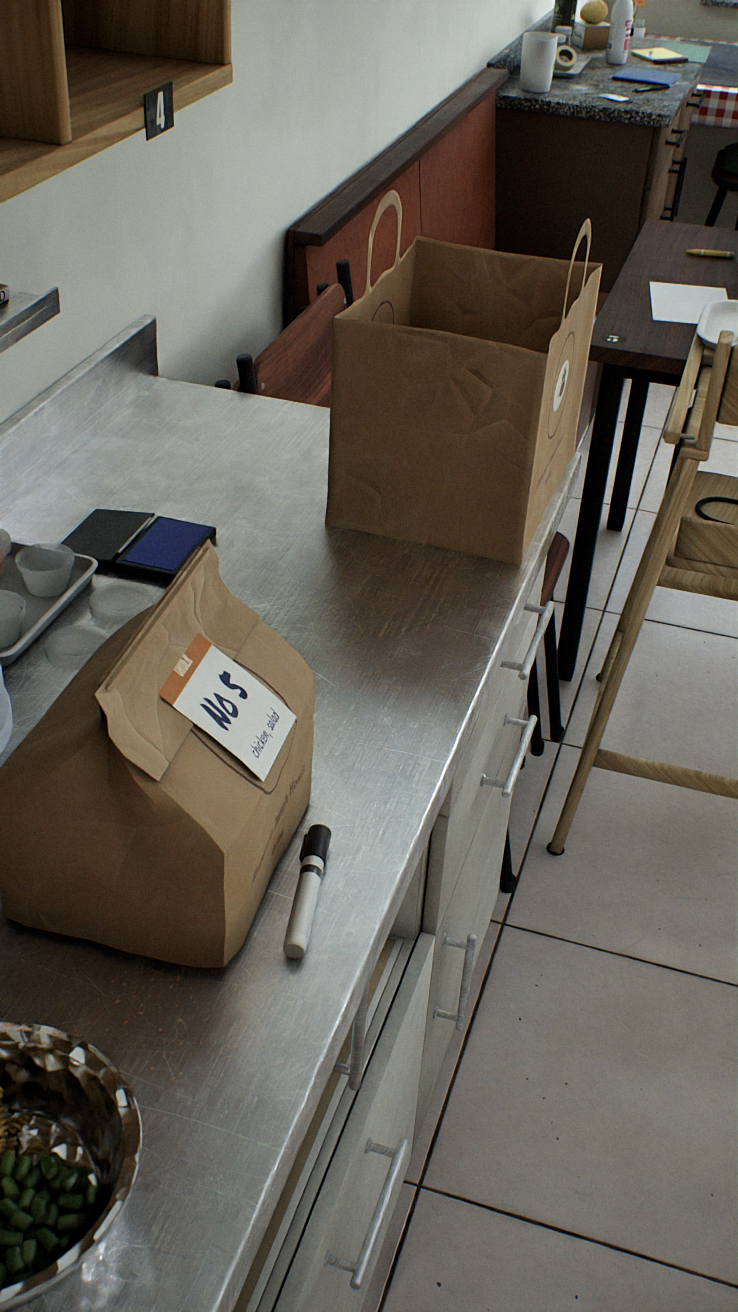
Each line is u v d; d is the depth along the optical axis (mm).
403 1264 1762
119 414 1726
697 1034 2095
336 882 1055
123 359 1715
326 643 1325
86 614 1346
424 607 1388
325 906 1033
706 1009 2137
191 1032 929
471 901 1813
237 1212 821
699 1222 1833
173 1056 912
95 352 1672
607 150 3385
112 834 928
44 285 1525
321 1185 1276
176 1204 824
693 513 2283
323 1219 1238
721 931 2277
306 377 2036
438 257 1612
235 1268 794
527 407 1368
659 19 4846
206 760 934
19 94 927
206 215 1914
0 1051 857
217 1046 921
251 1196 830
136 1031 928
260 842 981
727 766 2642
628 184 3413
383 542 1493
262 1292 1178
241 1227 813
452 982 1800
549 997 2140
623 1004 2136
